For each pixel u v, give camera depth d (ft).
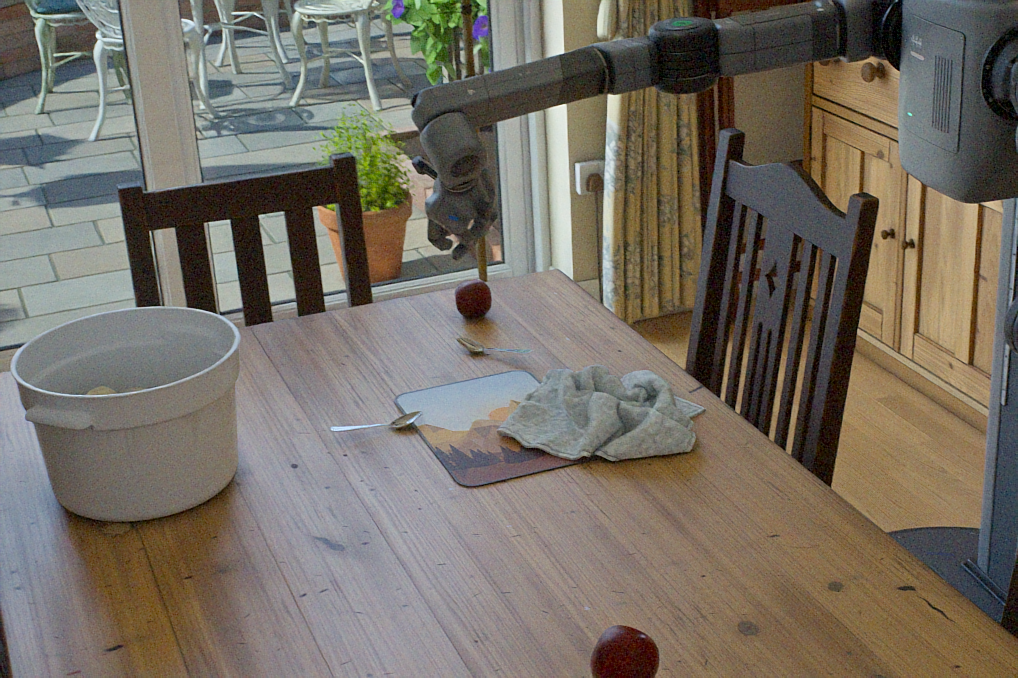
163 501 7.082
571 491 7.187
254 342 8.966
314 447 7.725
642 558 6.628
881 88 13.306
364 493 7.272
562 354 8.589
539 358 8.556
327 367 8.594
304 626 6.293
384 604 6.409
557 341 8.754
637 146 14.276
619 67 8.075
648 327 15.236
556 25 14.251
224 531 7.019
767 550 6.634
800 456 7.896
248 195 9.351
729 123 14.569
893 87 13.139
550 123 14.837
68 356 7.583
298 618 6.348
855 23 8.251
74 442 6.936
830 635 6.047
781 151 15.387
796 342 7.857
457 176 7.712
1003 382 8.743
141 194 9.146
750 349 8.271
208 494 7.223
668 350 14.716
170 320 7.688
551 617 6.260
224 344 7.542
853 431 13.028
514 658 6.018
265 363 8.687
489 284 9.599
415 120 7.769
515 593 6.433
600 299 15.002
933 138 7.801
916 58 7.851
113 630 6.339
